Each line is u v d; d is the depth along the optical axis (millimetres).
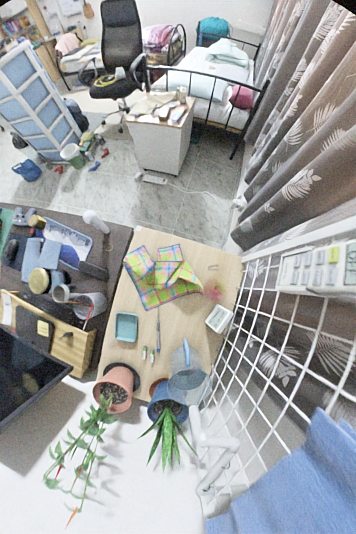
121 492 145
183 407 331
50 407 287
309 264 149
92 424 199
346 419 87
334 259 113
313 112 227
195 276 413
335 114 145
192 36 866
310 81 185
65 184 1298
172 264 408
